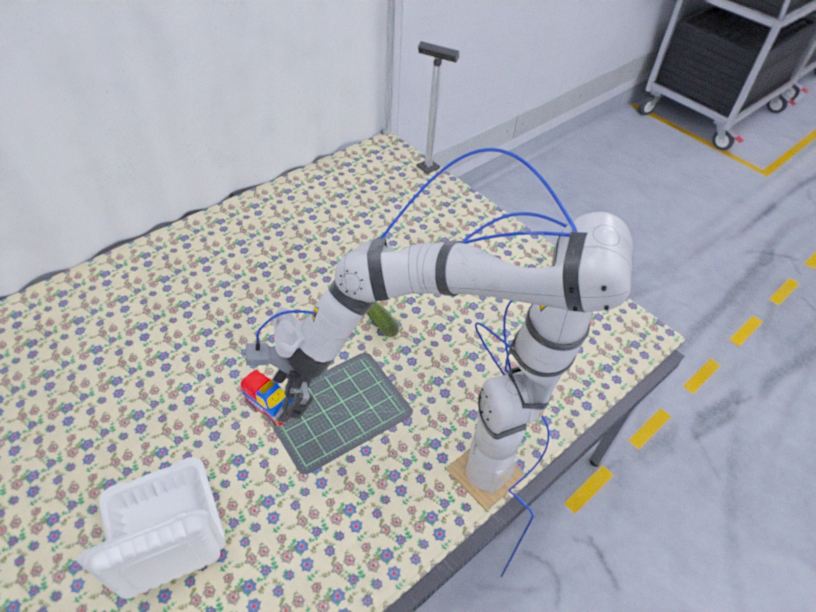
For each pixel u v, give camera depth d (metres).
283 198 1.909
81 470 1.274
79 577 1.129
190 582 1.133
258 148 1.858
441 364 1.500
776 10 2.918
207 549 1.048
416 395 1.436
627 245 0.709
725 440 2.201
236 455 1.314
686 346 2.493
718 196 3.196
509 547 1.911
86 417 1.359
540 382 0.941
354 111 2.050
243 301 1.613
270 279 1.671
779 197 3.216
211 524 1.035
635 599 1.817
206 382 1.437
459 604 1.791
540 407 1.035
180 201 1.807
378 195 1.938
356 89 1.992
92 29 1.358
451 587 1.823
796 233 3.018
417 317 1.600
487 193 3.126
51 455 1.293
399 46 2.227
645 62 3.618
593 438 1.380
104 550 0.937
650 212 3.078
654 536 1.951
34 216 1.519
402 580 1.153
